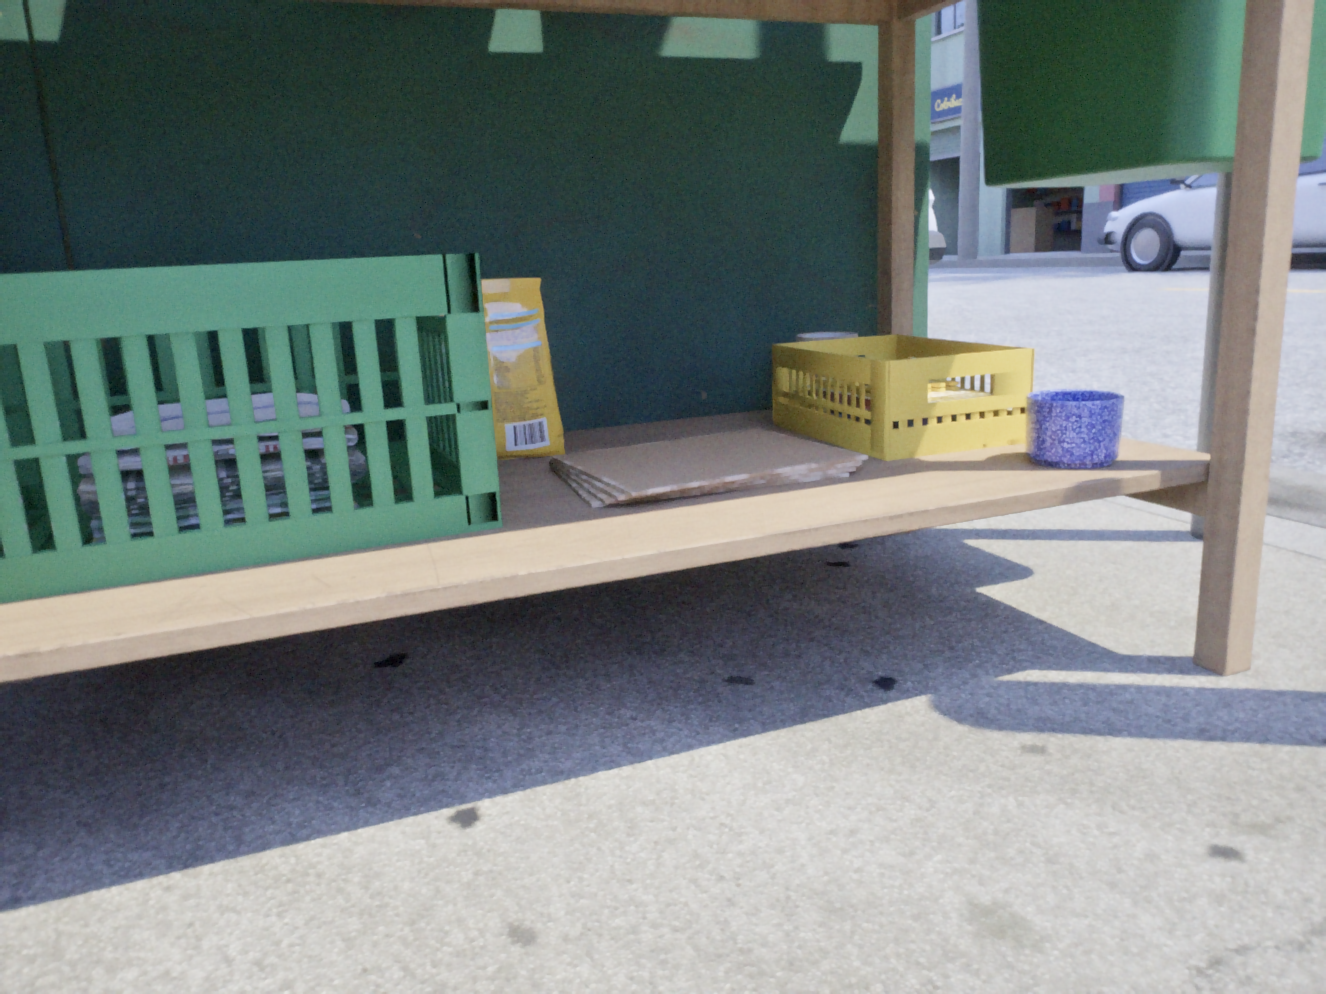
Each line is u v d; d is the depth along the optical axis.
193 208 1.092
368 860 0.699
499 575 0.680
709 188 1.308
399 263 0.733
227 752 0.868
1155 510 1.491
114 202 1.063
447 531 0.787
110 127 1.048
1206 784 0.743
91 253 1.064
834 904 0.628
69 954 0.614
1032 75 1.160
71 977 0.593
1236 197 0.847
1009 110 1.205
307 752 0.862
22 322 0.645
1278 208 0.828
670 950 0.593
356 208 1.154
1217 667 0.926
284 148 1.113
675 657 1.029
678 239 1.307
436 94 1.161
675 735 0.861
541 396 1.064
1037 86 1.156
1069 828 0.696
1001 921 0.604
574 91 1.219
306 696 0.977
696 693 0.942
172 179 1.079
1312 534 1.337
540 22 1.188
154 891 0.674
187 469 0.790
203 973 0.592
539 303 1.061
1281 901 0.609
